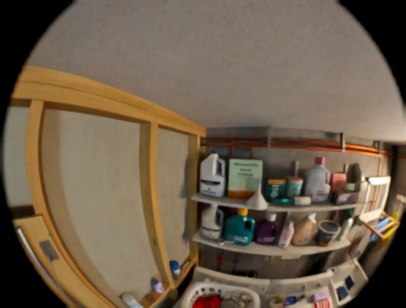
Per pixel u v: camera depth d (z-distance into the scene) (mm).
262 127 758
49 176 119
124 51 127
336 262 387
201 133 839
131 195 402
